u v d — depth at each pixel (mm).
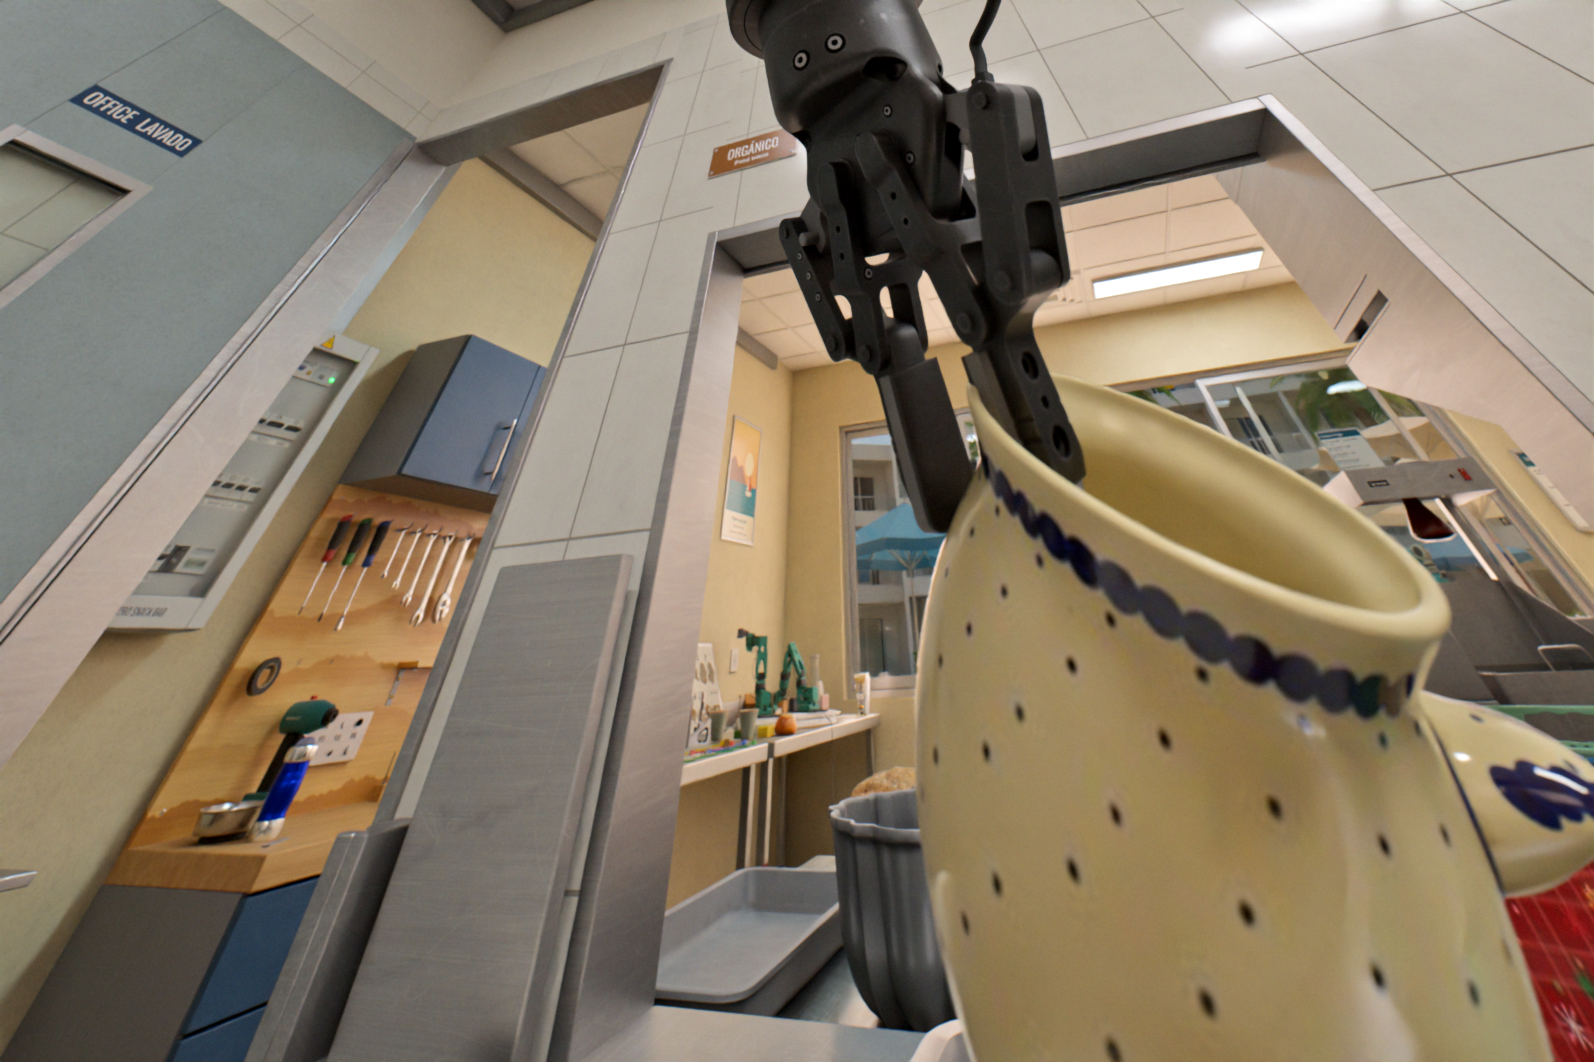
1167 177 736
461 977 358
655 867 428
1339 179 561
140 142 1002
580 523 580
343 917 388
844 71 174
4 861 1001
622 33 1565
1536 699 1266
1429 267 479
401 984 365
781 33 193
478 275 2225
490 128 1440
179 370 960
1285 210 870
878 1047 340
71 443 834
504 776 425
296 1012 358
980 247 155
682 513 575
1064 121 748
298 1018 356
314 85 1301
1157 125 688
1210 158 717
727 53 1244
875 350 159
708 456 644
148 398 918
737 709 2767
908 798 581
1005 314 131
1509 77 578
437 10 1726
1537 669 1536
